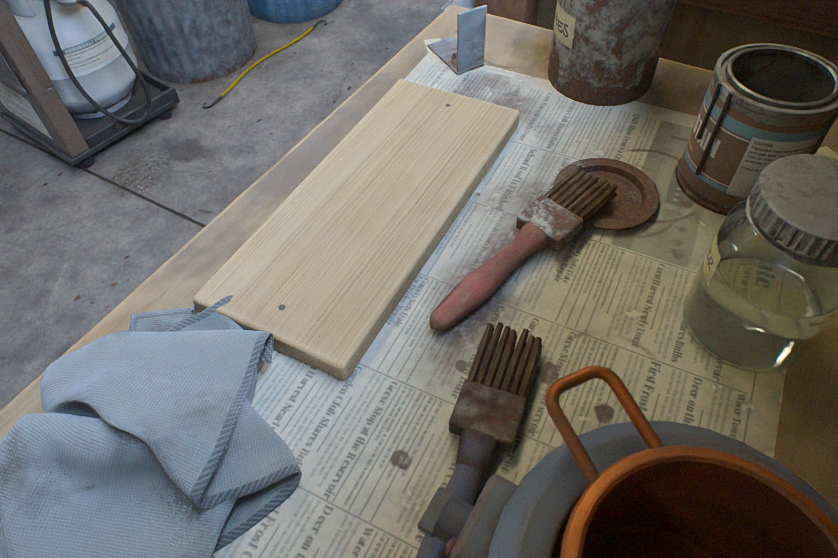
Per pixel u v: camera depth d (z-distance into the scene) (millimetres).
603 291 432
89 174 1760
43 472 310
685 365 392
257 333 376
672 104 571
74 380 325
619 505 249
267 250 441
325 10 2301
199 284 448
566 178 480
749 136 423
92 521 318
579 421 370
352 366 389
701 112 459
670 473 228
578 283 438
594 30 519
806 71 449
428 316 423
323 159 506
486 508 265
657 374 389
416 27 2237
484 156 501
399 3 2357
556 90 590
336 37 2208
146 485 326
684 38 858
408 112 543
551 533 223
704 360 394
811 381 383
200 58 1984
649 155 525
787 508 212
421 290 438
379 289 415
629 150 530
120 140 1858
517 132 550
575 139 542
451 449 361
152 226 1617
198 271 456
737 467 216
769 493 215
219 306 409
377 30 2231
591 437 250
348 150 511
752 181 446
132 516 323
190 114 1933
